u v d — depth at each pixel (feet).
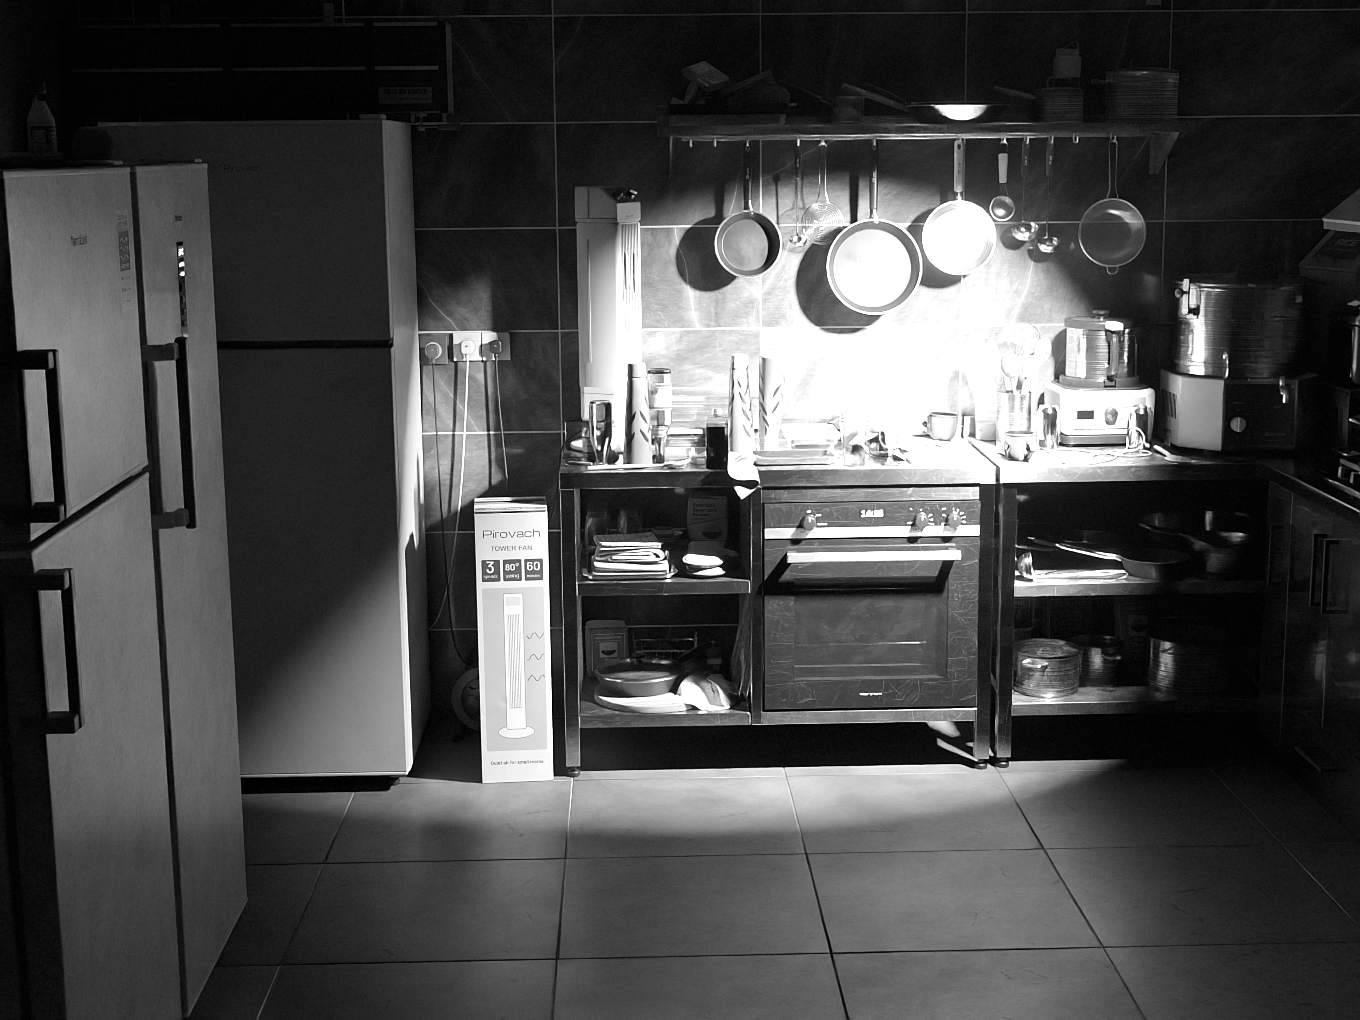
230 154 16.130
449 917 14.402
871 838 15.964
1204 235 18.770
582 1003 12.930
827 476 17.130
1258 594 19.461
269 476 16.646
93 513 10.179
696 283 18.706
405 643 17.190
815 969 13.429
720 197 18.559
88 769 10.019
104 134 12.660
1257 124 18.586
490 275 18.631
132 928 10.844
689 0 18.208
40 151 11.349
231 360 16.450
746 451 17.705
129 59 17.532
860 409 18.317
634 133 18.422
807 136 18.295
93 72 17.544
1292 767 17.337
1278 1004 12.813
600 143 18.429
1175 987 13.086
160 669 11.870
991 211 18.362
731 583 17.298
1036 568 18.053
